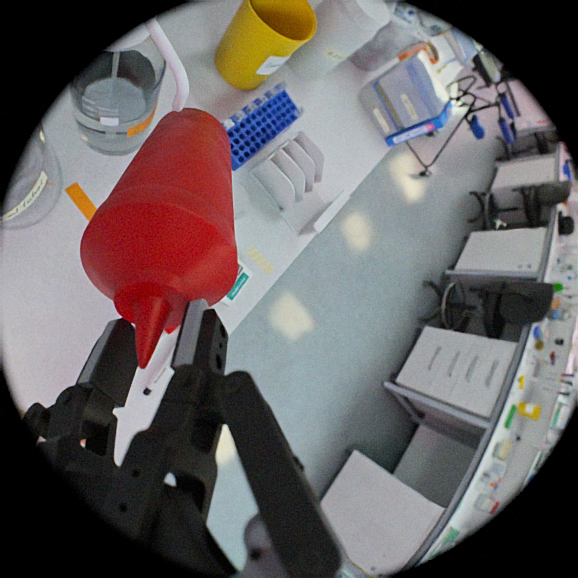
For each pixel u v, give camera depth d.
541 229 2.172
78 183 0.314
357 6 0.323
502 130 1.546
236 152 0.414
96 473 0.078
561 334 2.067
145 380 0.380
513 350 1.682
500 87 3.628
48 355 0.307
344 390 1.912
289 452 0.066
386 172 2.007
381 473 1.665
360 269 1.914
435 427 2.219
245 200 0.450
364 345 1.997
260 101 0.423
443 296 2.359
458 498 1.279
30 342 0.293
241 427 0.069
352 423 1.992
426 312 2.463
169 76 0.362
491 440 1.368
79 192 0.316
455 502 1.273
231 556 1.472
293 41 0.310
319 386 1.773
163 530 0.053
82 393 0.090
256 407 0.073
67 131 0.297
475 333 2.643
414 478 2.054
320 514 0.052
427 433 2.261
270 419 0.070
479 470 1.318
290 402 1.647
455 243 2.713
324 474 1.871
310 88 0.506
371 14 0.333
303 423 1.719
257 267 0.471
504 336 2.418
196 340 0.103
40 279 0.298
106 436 0.094
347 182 0.578
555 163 2.578
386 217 2.038
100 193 0.331
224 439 1.413
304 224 0.514
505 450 1.451
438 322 2.611
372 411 2.119
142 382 0.378
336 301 1.804
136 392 0.373
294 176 0.434
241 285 0.436
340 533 1.517
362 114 0.592
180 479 0.080
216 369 0.099
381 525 1.425
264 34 0.301
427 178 2.340
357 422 2.025
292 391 1.649
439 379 1.892
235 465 1.459
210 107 0.402
